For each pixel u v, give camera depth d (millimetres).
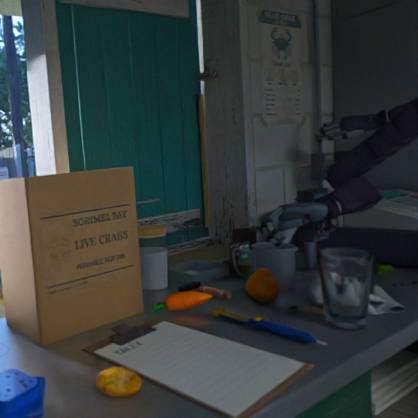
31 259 821
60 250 846
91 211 884
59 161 1187
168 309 954
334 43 1686
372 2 1558
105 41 1361
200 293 939
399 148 924
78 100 1320
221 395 596
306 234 1125
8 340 883
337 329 783
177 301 939
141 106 1447
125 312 945
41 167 1256
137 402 608
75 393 649
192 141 1577
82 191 871
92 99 1346
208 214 1597
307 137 1645
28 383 601
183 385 632
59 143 1185
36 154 1273
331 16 1683
